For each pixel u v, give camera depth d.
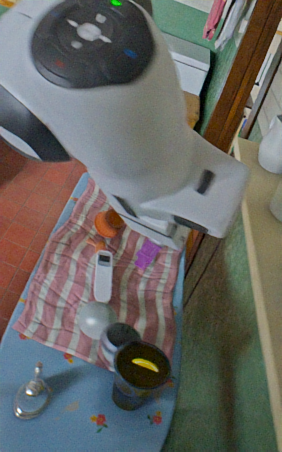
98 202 1.031
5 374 0.465
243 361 0.725
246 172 0.313
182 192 0.286
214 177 0.301
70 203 0.973
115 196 0.266
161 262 0.914
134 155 0.220
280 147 0.736
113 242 0.910
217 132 2.460
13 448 0.400
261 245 0.520
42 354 0.525
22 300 0.613
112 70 0.186
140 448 0.447
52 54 0.182
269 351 0.343
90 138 0.200
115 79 0.187
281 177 0.752
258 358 0.671
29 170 2.179
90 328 0.607
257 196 0.648
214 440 0.663
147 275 0.851
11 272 1.425
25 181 2.067
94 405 0.480
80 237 0.871
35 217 1.842
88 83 0.180
